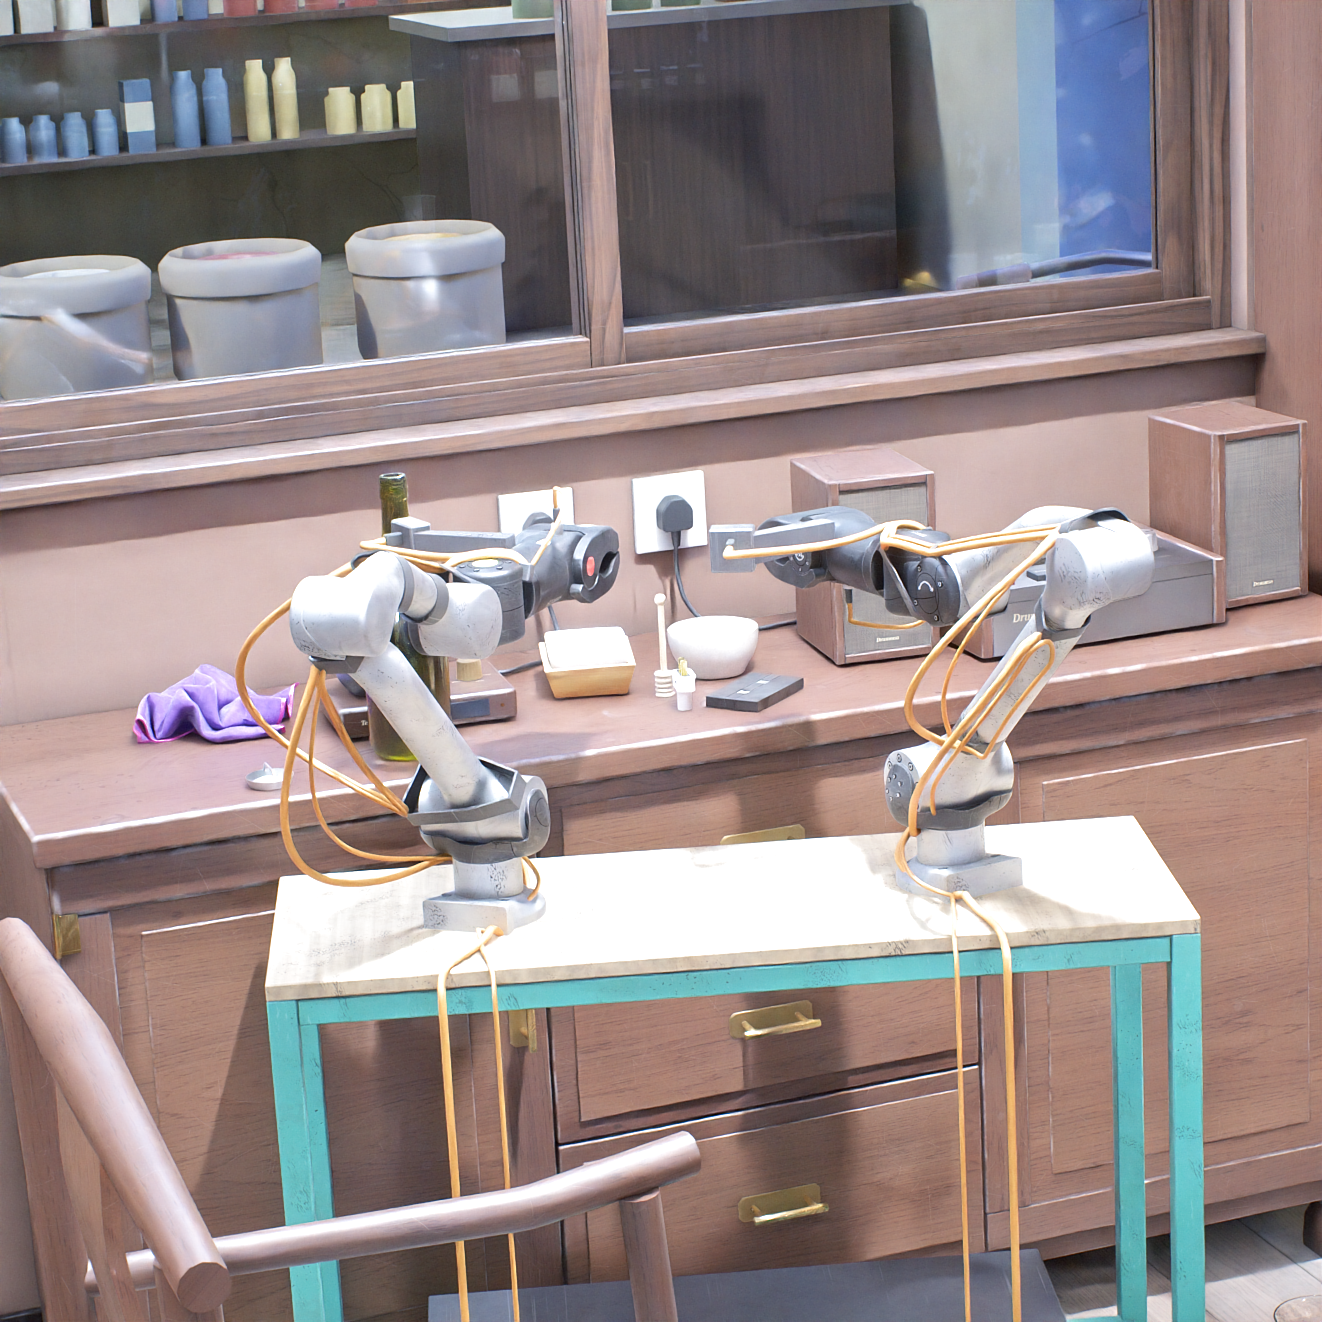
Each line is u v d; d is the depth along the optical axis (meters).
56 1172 2.479
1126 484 4.078
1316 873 3.815
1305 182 3.925
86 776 3.452
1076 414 4.034
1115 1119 3.462
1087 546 2.900
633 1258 2.672
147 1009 3.367
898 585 3.164
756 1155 3.635
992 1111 3.729
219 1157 3.427
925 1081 3.691
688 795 3.512
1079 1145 3.784
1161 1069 3.799
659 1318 2.684
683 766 3.488
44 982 2.282
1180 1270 3.187
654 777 3.497
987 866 3.186
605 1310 3.361
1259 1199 3.910
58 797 3.386
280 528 3.723
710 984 3.086
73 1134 2.218
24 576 3.635
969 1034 3.697
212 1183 3.430
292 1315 3.494
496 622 3.109
